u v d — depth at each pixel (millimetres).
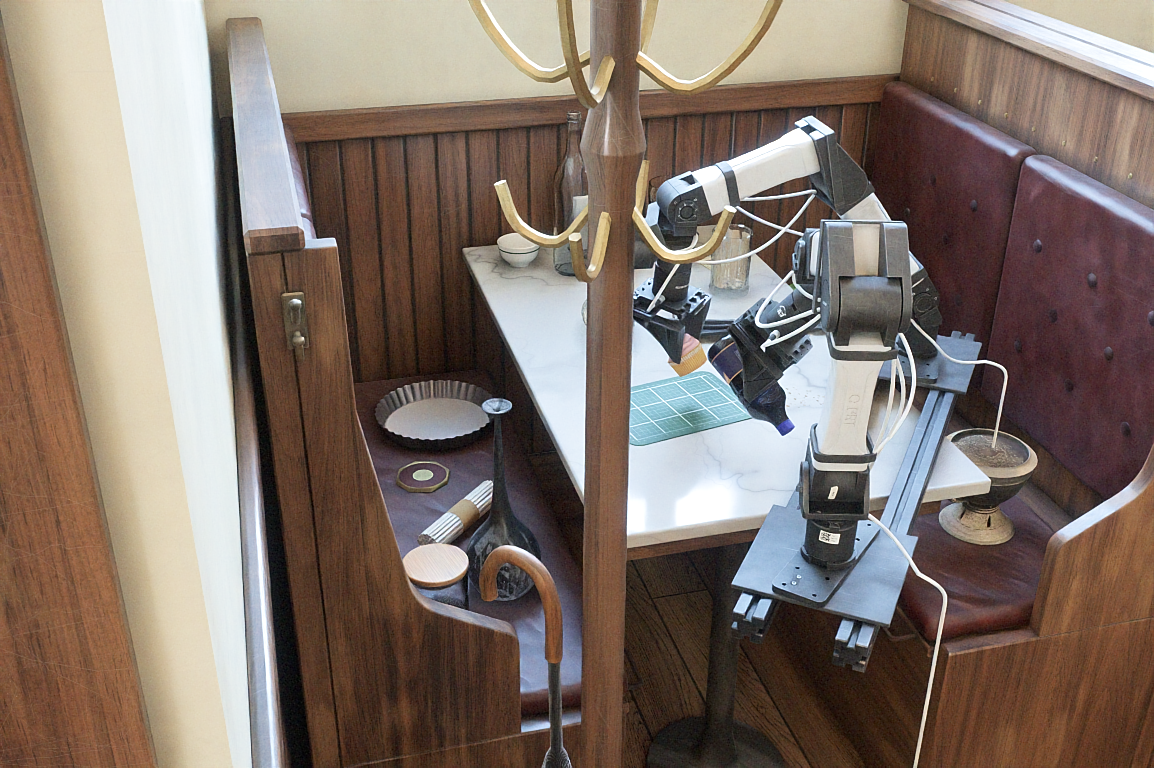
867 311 1354
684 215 1854
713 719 2257
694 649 2644
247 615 1072
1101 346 2077
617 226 974
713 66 2632
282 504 1527
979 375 2465
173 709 707
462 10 2442
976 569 2109
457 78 2502
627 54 912
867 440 1528
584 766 1255
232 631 890
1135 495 1917
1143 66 2024
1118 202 2014
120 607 648
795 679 2563
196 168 1201
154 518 648
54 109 543
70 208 564
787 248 2881
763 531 1643
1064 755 2165
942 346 2135
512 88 2541
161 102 820
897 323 1360
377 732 1735
